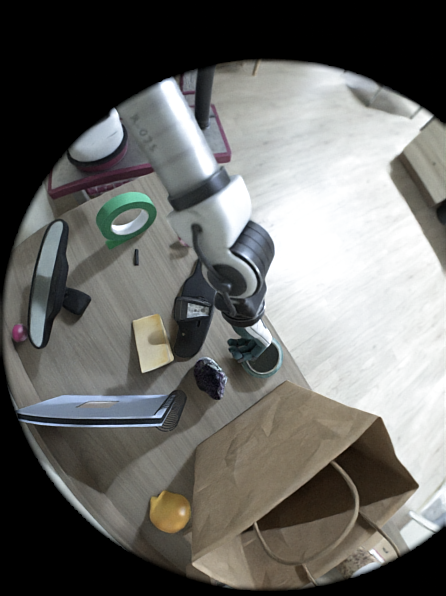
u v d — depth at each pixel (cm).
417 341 181.7
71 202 125.1
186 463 48.8
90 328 46.4
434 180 180.7
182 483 48.0
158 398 45.5
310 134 175.8
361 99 199.7
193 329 50.1
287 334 153.1
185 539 46.5
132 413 34.1
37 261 37.8
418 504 169.1
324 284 164.0
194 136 16.8
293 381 57.0
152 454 47.2
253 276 23.9
